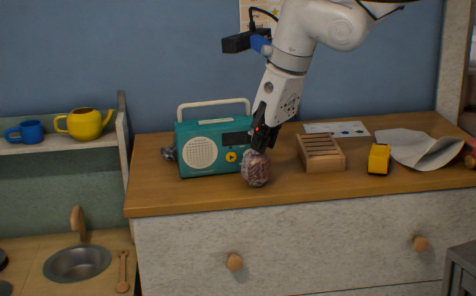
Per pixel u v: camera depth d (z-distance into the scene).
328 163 1.142
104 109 1.386
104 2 1.286
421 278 1.190
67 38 1.309
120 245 1.410
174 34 1.332
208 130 1.115
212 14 1.324
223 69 1.379
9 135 1.360
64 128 1.368
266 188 1.093
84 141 1.307
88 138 1.301
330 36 0.884
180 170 1.138
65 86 1.353
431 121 1.391
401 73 1.435
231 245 1.106
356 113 1.465
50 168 1.405
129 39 1.325
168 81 1.376
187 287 1.133
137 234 1.073
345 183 1.098
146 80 1.369
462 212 1.135
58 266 1.371
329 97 1.439
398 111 1.476
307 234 1.115
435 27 1.397
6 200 1.426
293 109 1.034
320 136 1.251
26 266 1.342
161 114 1.407
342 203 1.096
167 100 1.395
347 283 1.174
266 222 1.094
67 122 1.296
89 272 1.386
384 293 1.195
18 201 1.430
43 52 1.315
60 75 1.341
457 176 1.104
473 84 3.679
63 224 1.470
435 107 1.469
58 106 1.370
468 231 1.155
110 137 1.326
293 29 0.916
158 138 1.367
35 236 1.469
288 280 1.154
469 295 0.962
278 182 1.115
